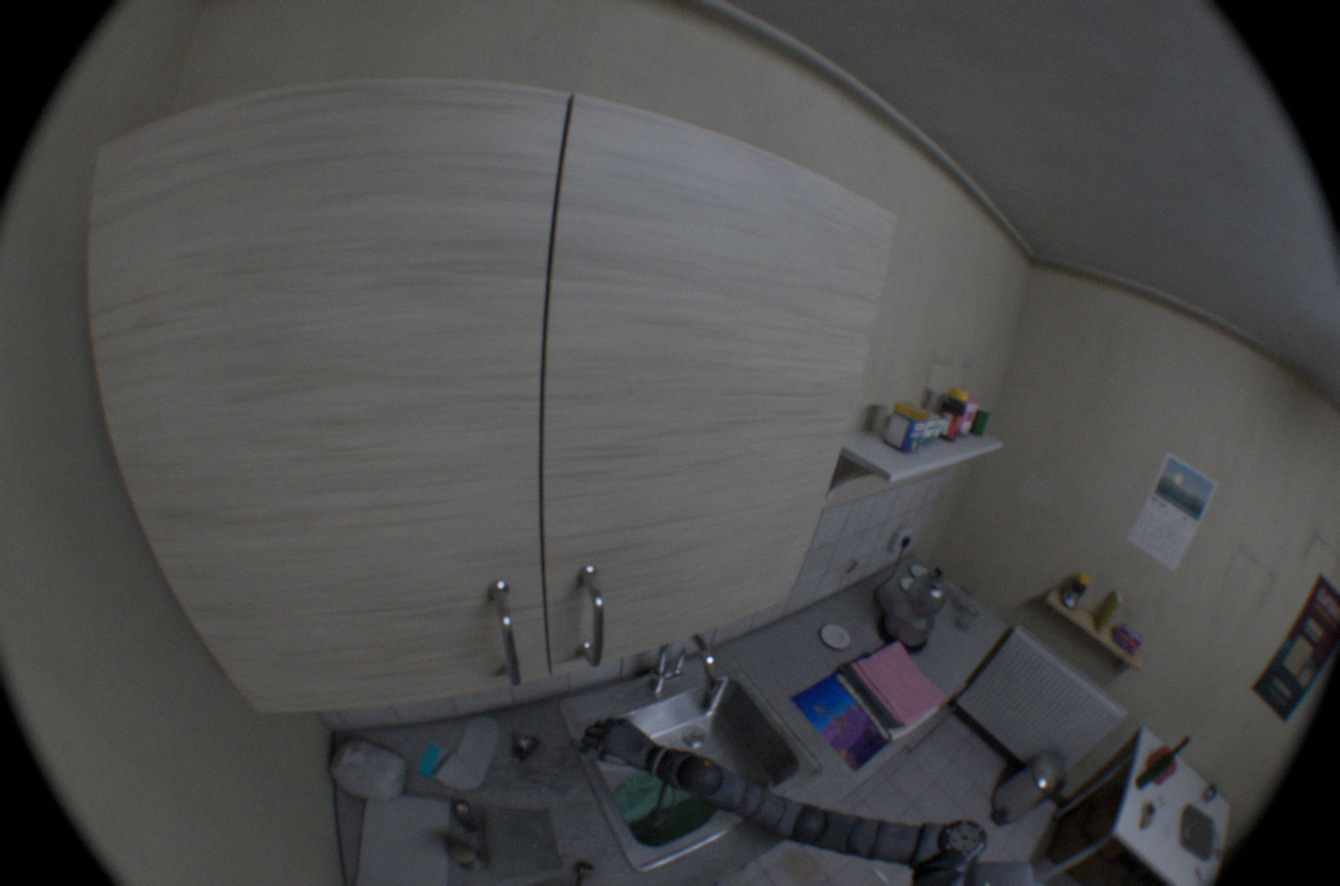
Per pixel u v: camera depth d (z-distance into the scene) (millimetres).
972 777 1332
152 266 117
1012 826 987
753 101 553
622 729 620
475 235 239
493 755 747
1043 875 562
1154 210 421
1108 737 877
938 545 1945
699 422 396
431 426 279
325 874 306
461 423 289
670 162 276
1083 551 1217
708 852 602
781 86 558
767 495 495
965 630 1263
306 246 185
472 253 244
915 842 441
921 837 442
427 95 180
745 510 486
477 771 696
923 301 993
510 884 473
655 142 264
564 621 425
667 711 1005
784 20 463
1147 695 760
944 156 813
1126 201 485
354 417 246
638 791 852
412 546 307
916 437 937
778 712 967
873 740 868
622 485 385
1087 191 576
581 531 384
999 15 241
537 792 687
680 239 309
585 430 343
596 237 279
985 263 1108
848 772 784
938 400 1260
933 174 819
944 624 1299
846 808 1305
